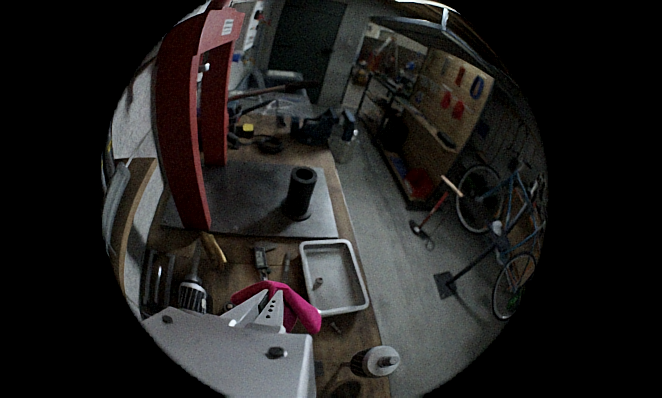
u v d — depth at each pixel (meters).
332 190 0.743
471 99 1.490
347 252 0.562
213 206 0.555
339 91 3.448
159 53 0.167
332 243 0.560
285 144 0.872
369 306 0.476
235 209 0.571
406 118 2.598
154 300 0.302
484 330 1.192
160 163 0.509
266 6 1.563
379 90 5.839
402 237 1.898
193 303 0.299
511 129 2.290
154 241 0.423
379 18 2.101
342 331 0.416
